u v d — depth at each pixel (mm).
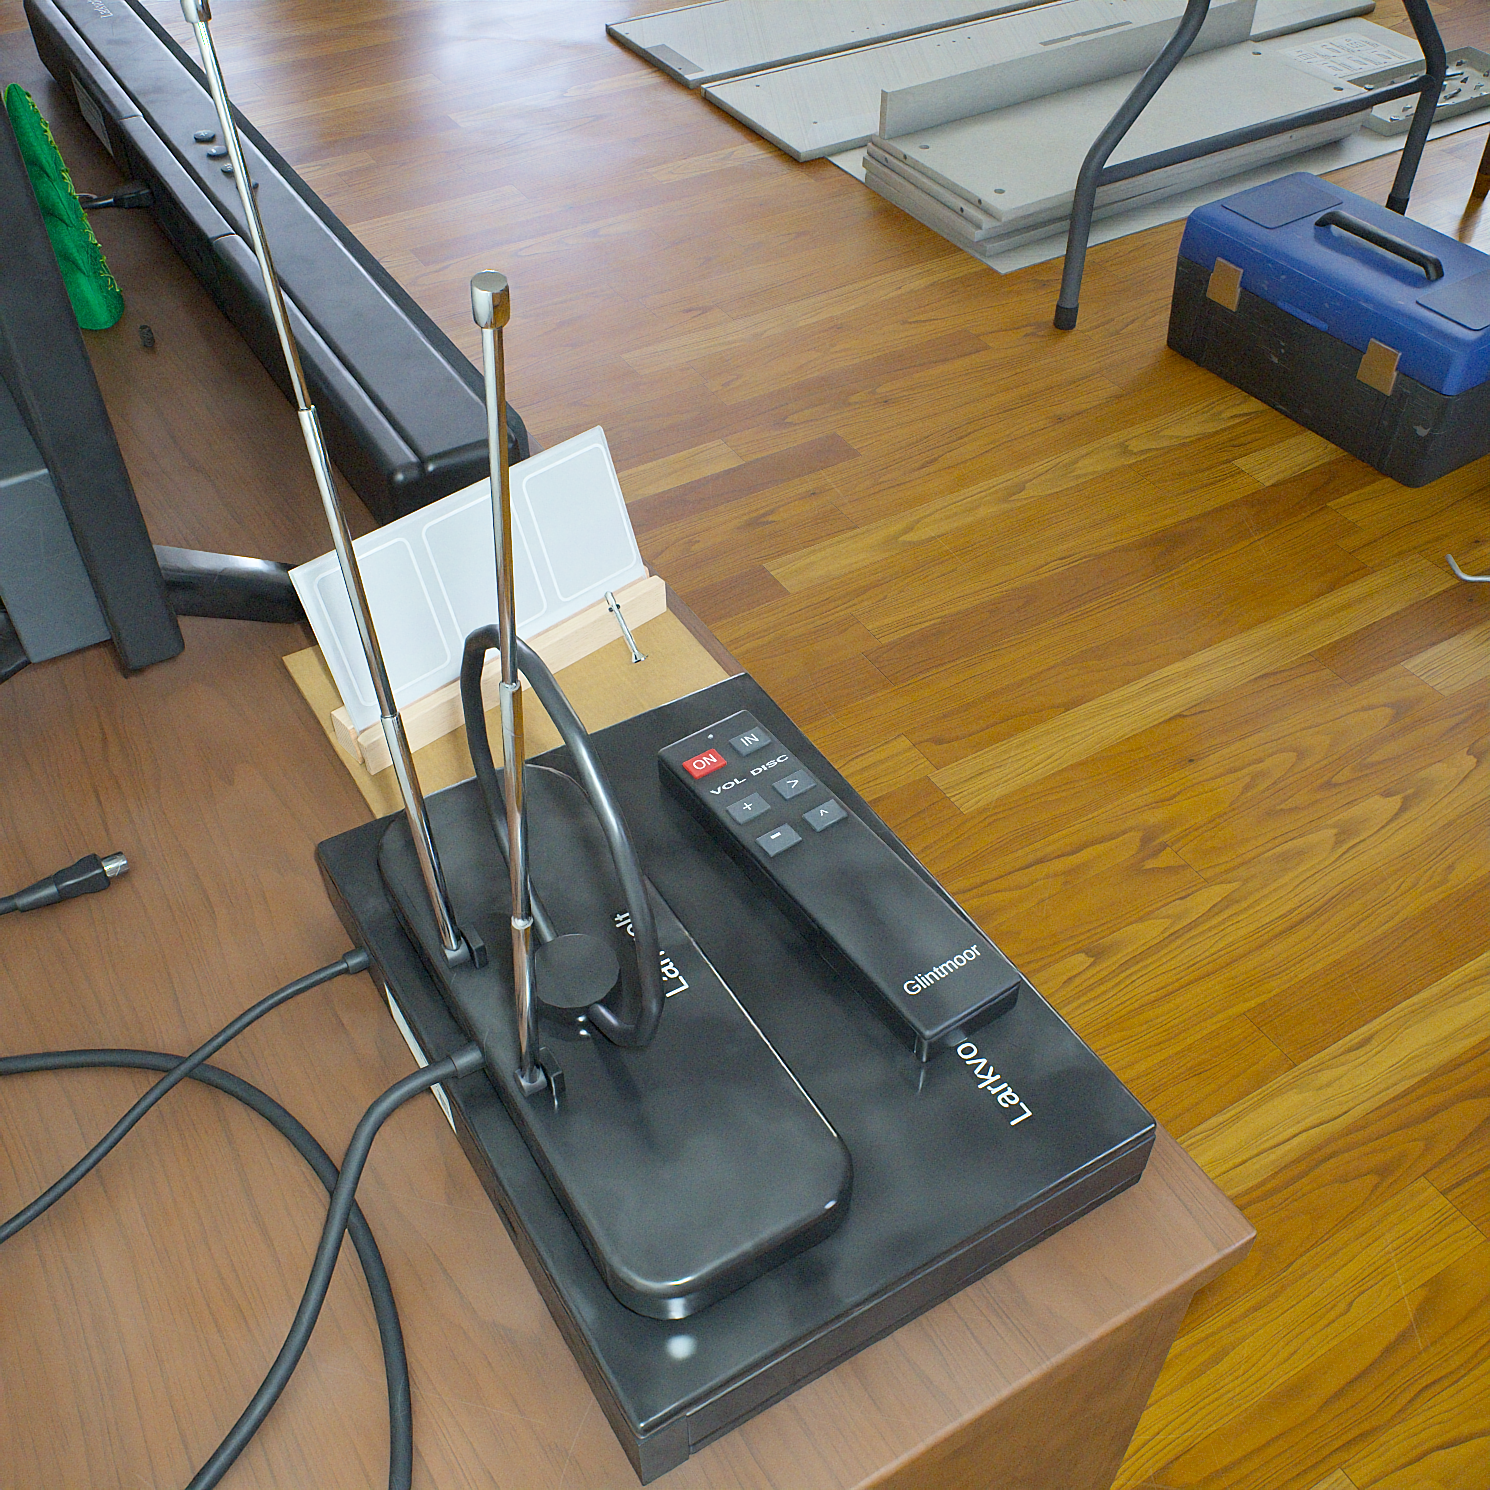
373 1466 480
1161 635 1537
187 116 1072
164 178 1002
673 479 1733
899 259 2105
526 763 641
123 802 684
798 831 588
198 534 826
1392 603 1573
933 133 2240
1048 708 1461
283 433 895
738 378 1886
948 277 2068
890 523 1672
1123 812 1364
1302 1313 1035
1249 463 1753
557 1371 501
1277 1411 988
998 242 2100
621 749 647
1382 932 1267
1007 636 1537
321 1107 572
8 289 532
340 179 2289
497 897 558
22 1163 555
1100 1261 528
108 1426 489
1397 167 2310
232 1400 494
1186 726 1443
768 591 1589
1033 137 2229
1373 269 1706
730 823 591
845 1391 496
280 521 834
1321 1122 1140
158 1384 498
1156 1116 1143
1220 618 1556
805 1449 483
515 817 373
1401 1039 1192
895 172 2219
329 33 2711
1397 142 2367
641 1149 484
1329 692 1477
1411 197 2238
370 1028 597
